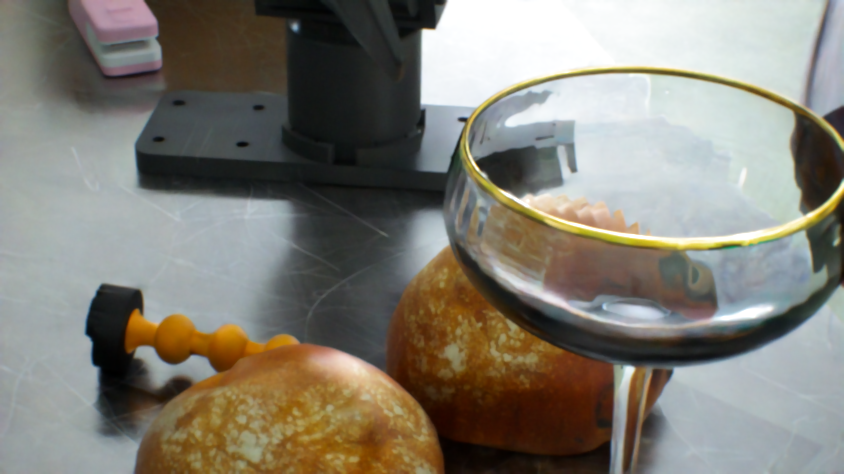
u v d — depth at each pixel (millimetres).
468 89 815
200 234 683
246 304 636
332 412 477
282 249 674
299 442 468
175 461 476
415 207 707
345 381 489
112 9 826
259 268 660
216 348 579
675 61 2892
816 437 566
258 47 857
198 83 816
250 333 618
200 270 658
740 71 2859
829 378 597
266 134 744
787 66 2883
